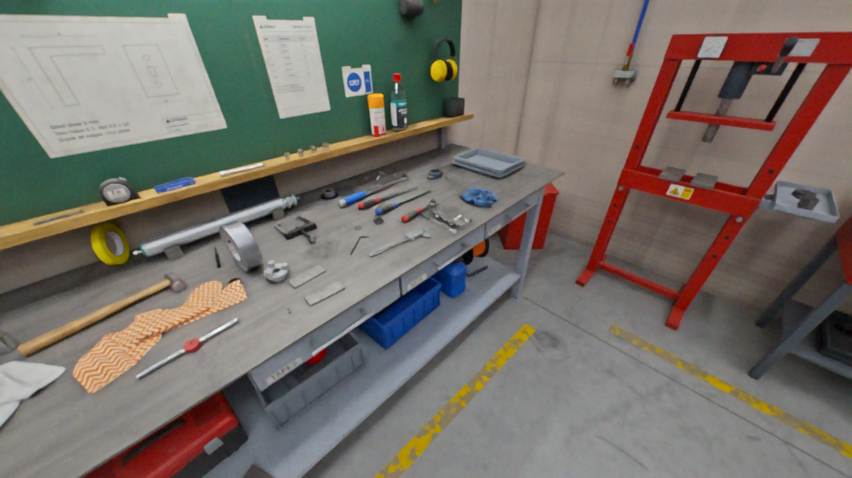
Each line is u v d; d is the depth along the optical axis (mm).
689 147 1797
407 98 1505
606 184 2204
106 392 600
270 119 1106
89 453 512
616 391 1482
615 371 1570
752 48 1247
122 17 772
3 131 713
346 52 1205
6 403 580
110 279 886
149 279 883
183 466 942
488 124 2169
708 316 1864
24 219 788
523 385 1515
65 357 669
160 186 917
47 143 766
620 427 1347
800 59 1176
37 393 601
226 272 905
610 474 1204
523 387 1506
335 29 1142
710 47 1309
